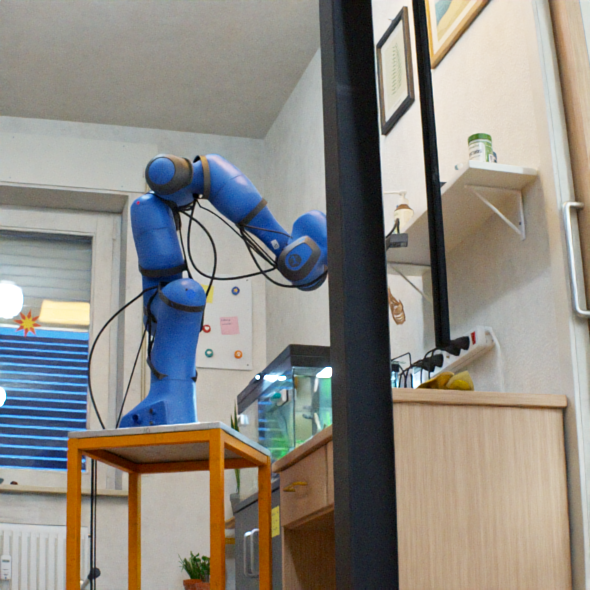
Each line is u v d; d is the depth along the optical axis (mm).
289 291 4485
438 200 489
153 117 4836
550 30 2565
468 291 2870
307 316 4225
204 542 4463
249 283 4828
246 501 3410
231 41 4259
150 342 2833
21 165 4714
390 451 668
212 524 2499
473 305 2836
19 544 4158
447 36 3080
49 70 4420
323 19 768
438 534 2171
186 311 2773
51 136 4789
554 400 2307
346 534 653
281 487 2921
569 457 2292
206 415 4621
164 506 4464
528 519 2230
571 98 2482
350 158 719
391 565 647
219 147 4995
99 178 4790
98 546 4347
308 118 4389
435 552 2158
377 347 685
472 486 2219
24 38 4179
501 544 2198
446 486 2204
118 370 4749
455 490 2207
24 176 4703
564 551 2230
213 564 2472
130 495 2951
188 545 4442
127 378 4580
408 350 3238
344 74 737
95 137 4854
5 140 4728
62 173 4752
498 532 2204
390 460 666
